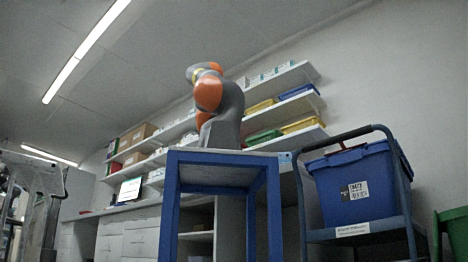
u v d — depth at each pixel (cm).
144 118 362.1
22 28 212.0
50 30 218.6
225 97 122.2
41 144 441.1
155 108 340.5
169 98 321.5
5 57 243.3
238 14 213.9
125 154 337.6
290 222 172.5
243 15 214.8
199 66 159.0
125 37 234.1
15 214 658.4
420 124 143.3
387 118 158.7
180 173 114.0
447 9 148.9
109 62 262.9
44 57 249.5
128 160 316.8
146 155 317.4
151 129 321.5
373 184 95.5
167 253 78.0
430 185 129.0
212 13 213.6
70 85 294.0
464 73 132.3
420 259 77.8
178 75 284.3
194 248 180.7
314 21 217.9
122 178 342.9
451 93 135.1
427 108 143.0
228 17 217.4
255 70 256.3
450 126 130.7
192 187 126.6
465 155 120.7
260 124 216.6
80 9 201.9
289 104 191.2
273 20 219.2
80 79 284.5
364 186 97.5
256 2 203.4
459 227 67.8
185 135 278.7
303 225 100.1
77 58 244.9
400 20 171.9
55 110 340.7
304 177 122.5
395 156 85.4
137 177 306.5
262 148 193.5
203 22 222.0
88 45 230.9
